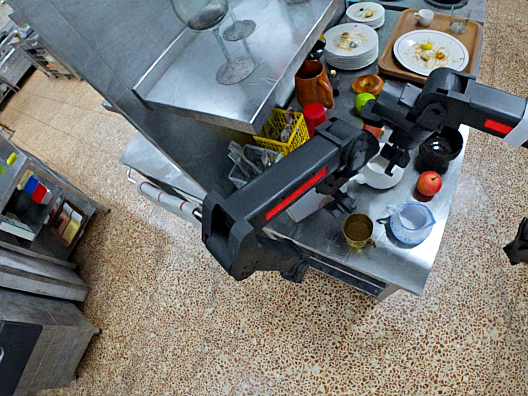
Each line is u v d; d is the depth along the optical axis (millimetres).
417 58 870
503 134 320
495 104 306
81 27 347
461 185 1501
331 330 1423
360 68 960
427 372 1189
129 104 472
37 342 1340
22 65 4385
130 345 1716
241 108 402
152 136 545
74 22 335
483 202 1420
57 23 312
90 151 2707
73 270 2131
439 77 345
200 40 520
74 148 2847
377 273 680
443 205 691
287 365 1412
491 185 1439
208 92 440
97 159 2606
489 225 1363
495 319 1174
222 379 1472
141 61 462
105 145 2654
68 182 2370
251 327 1554
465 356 1157
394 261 678
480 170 1494
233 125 417
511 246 560
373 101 509
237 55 460
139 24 426
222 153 775
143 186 1087
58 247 2077
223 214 382
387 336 1324
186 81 472
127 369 1651
